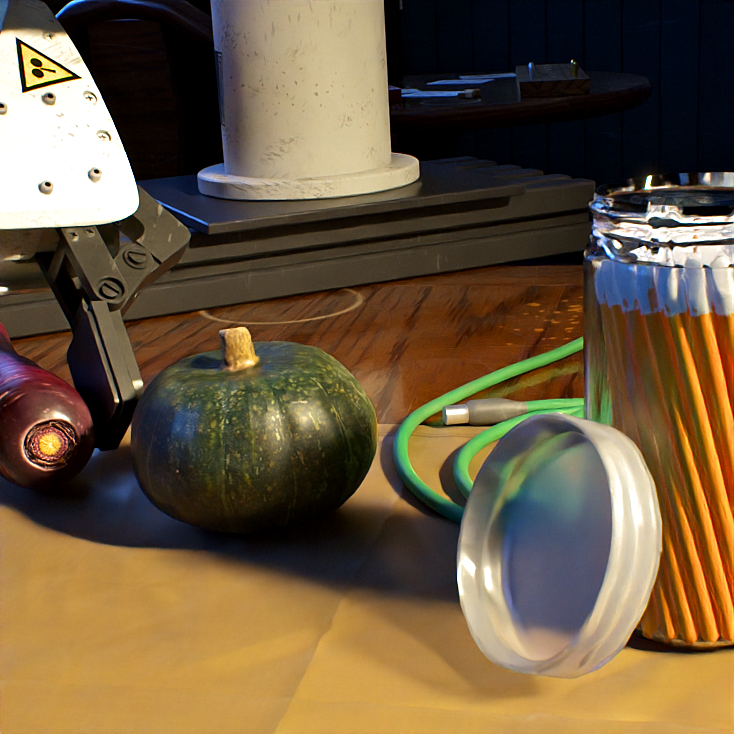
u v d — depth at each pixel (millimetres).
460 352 569
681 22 3291
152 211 472
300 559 370
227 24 700
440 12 3418
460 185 715
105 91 1148
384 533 384
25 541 393
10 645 330
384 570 360
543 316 620
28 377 421
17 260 464
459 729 282
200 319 651
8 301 632
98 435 430
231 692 302
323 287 691
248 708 295
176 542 386
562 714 285
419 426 475
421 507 401
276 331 621
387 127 735
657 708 285
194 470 363
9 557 382
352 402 380
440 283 699
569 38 3363
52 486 416
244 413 363
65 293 456
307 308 661
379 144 725
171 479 368
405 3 3432
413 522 390
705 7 3268
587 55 3365
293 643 323
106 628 336
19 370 432
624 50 3341
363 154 716
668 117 3363
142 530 396
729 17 3262
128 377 418
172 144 1149
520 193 710
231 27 699
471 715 287
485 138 3484
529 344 575
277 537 386
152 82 1130
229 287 669
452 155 1944
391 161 749
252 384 369
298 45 687
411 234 712
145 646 325
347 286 697
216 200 711
